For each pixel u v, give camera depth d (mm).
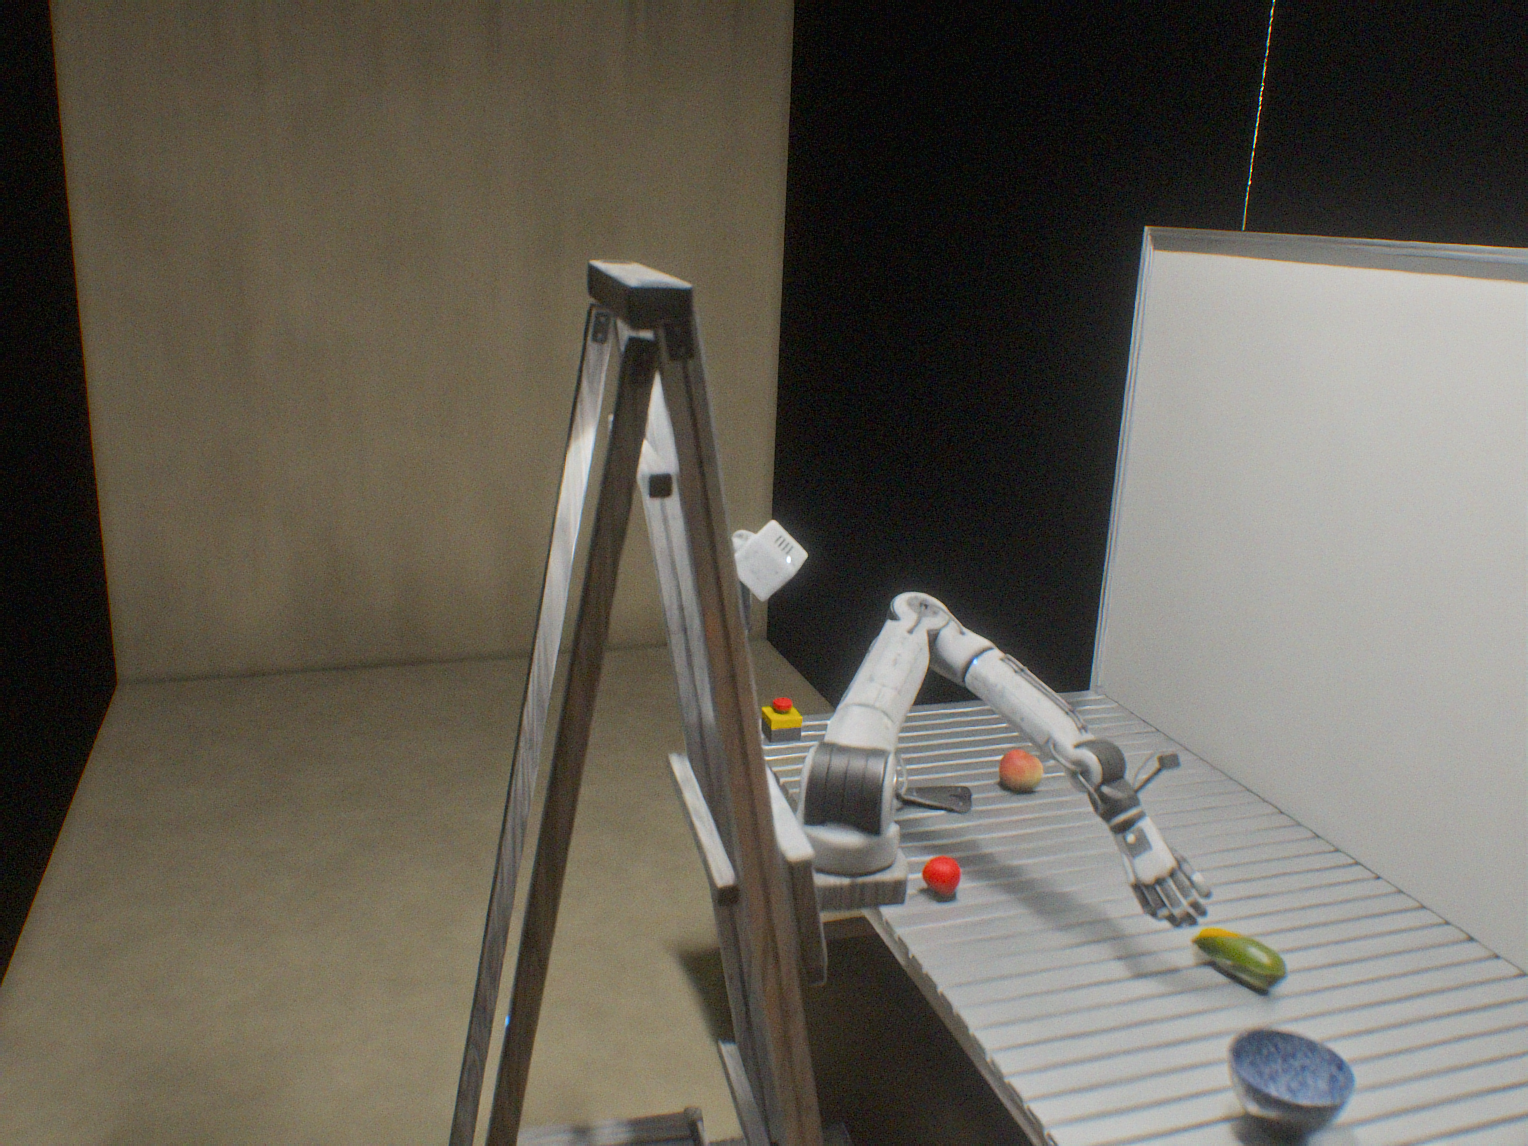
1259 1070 1649
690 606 1958
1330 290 2281
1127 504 2908
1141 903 1884
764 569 1919
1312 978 1926
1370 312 2195
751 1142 1974
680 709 2033
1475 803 2036
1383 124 2207
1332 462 2298
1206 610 2658
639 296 1396
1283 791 2462
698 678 1994
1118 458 2900
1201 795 2531
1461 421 2026
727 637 1537
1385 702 2206
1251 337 2486
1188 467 2692
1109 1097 1649
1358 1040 1782
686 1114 2180
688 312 1413
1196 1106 1638
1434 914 2119
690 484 1468
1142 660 2883
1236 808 2475
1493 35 1988
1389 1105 1652
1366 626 2240
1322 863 2275
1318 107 2349
